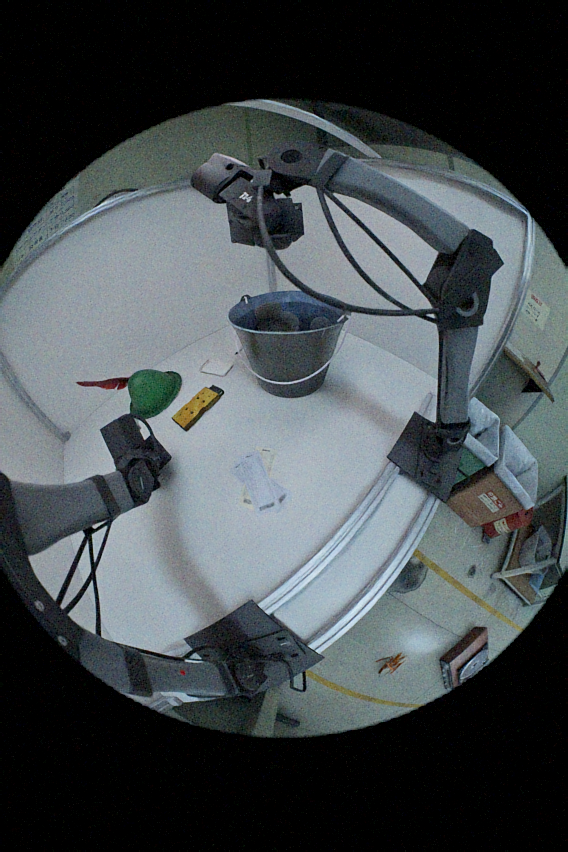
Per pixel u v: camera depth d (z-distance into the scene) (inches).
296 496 15.41
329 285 28.00
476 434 33.26
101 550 5.57
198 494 15.72
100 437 20.21
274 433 19.46
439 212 2.66
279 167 3.22
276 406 21.66
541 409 16.01
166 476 16.80
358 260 21.23
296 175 3.51
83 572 8.39
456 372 7.97
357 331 30.26
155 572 10.83
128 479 7.58
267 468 17.12
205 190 4.39
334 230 4.85
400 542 11.76
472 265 3.48
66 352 15.36
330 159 2.39
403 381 23.42
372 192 3.33
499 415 28.63
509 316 9.04
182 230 17.80
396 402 21.14
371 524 13.33
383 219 13.83
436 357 21.78
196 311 29.65
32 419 11.94
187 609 9.08
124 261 15.12
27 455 8.88
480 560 24.97
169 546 12.56
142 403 20.86
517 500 17.54
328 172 3.01
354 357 26.92
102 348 20.44
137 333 24.01
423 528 11.35
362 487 15.41
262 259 31.08
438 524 36.20
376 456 17.11
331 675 14.47
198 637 6.75
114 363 23.43
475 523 30.66
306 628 8.44
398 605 25.35
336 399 21.85
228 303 33.14
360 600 8.81
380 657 15.88
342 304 5.56
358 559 11.69
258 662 4.73
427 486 13.27
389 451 17.30
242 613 8.54
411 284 18.19
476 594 18.24
